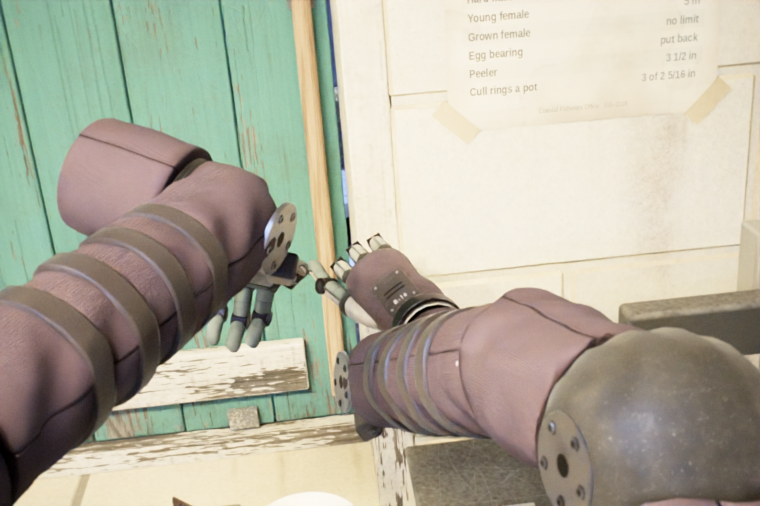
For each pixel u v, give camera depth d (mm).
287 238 580
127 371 427
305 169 1153
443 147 980
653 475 336
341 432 1271
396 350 596
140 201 548
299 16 1058
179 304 463
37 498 1217
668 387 345
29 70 1079
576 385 368
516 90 963
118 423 1257
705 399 341
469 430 533
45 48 1072
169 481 1231
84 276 428
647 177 1013
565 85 966
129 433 1265
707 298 860
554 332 426
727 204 1034
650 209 1027
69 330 400
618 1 940
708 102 986
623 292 1061
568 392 371
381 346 635
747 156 1015
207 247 490
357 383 668
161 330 451
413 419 598
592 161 1001
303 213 1173
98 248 458
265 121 1127
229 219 521
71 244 1160
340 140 6119
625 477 340
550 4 934
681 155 1008
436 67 949
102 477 1250
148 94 1102
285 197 1164
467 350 473
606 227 1030
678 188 1021
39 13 1058
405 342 579
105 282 431
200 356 1212
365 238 1010
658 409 341
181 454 1260
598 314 449
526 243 1028
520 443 416
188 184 531
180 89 1103
